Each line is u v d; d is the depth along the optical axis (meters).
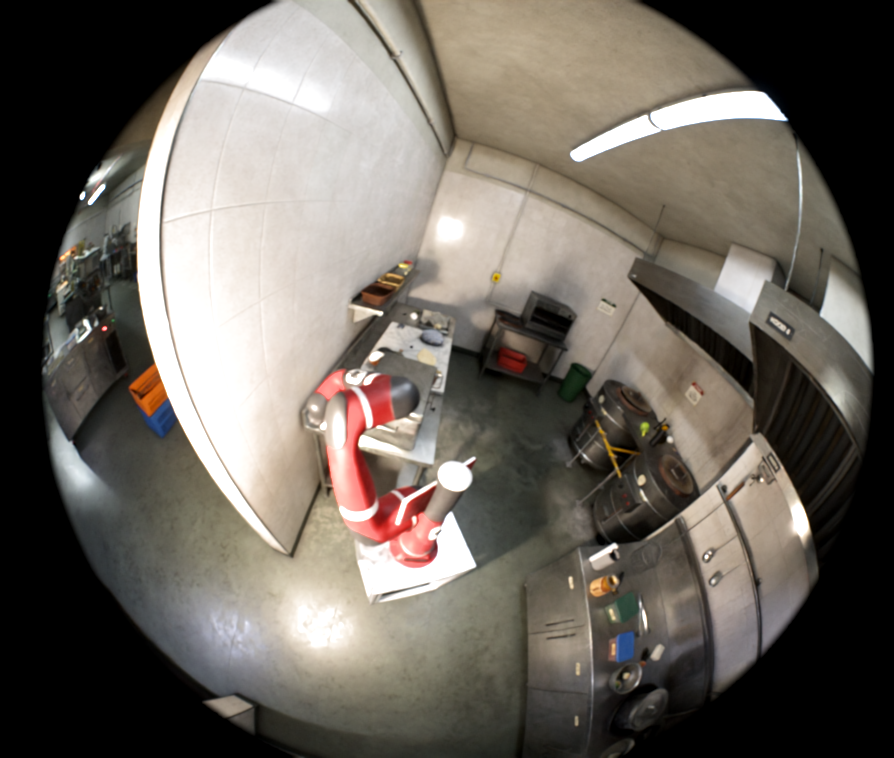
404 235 2.185
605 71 0.429
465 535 1.787
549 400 3.749
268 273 0.624
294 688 0.410
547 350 3.977
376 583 0.750
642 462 1.761
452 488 0.573
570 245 3.062
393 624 1.078
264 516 0.856
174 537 0.772
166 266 0.243
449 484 0.575
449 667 0.883
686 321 2.044
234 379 0.595
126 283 2.354
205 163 0.207
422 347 2.100
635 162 1.247
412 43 0.451
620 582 0.919
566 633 0.828
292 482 1.171
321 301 1.078
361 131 0.697
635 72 0.324
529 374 3.690
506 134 1.850
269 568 1.066
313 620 0.913
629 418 2.196
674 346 2.462
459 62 0.725
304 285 0.876
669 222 2.032
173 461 1.189
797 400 0.357
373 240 1.461
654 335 2.860
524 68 0.662
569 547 1.857
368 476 0.583
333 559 1.324
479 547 1.725
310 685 0.488
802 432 0.313
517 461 2.594
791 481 0.328
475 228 3.056
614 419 2.367
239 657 0.397
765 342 0.429
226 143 0.223
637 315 3.284
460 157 2.522
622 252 3.001
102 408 0.797
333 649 0.793
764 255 0.861
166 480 1.033
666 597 0.795
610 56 0.301
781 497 0.402
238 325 0.559
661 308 2.385
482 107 1.356
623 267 3.120
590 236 2.952
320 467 1.436
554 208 2.807
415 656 0.915
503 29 0.347
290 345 0.912
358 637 0.928
